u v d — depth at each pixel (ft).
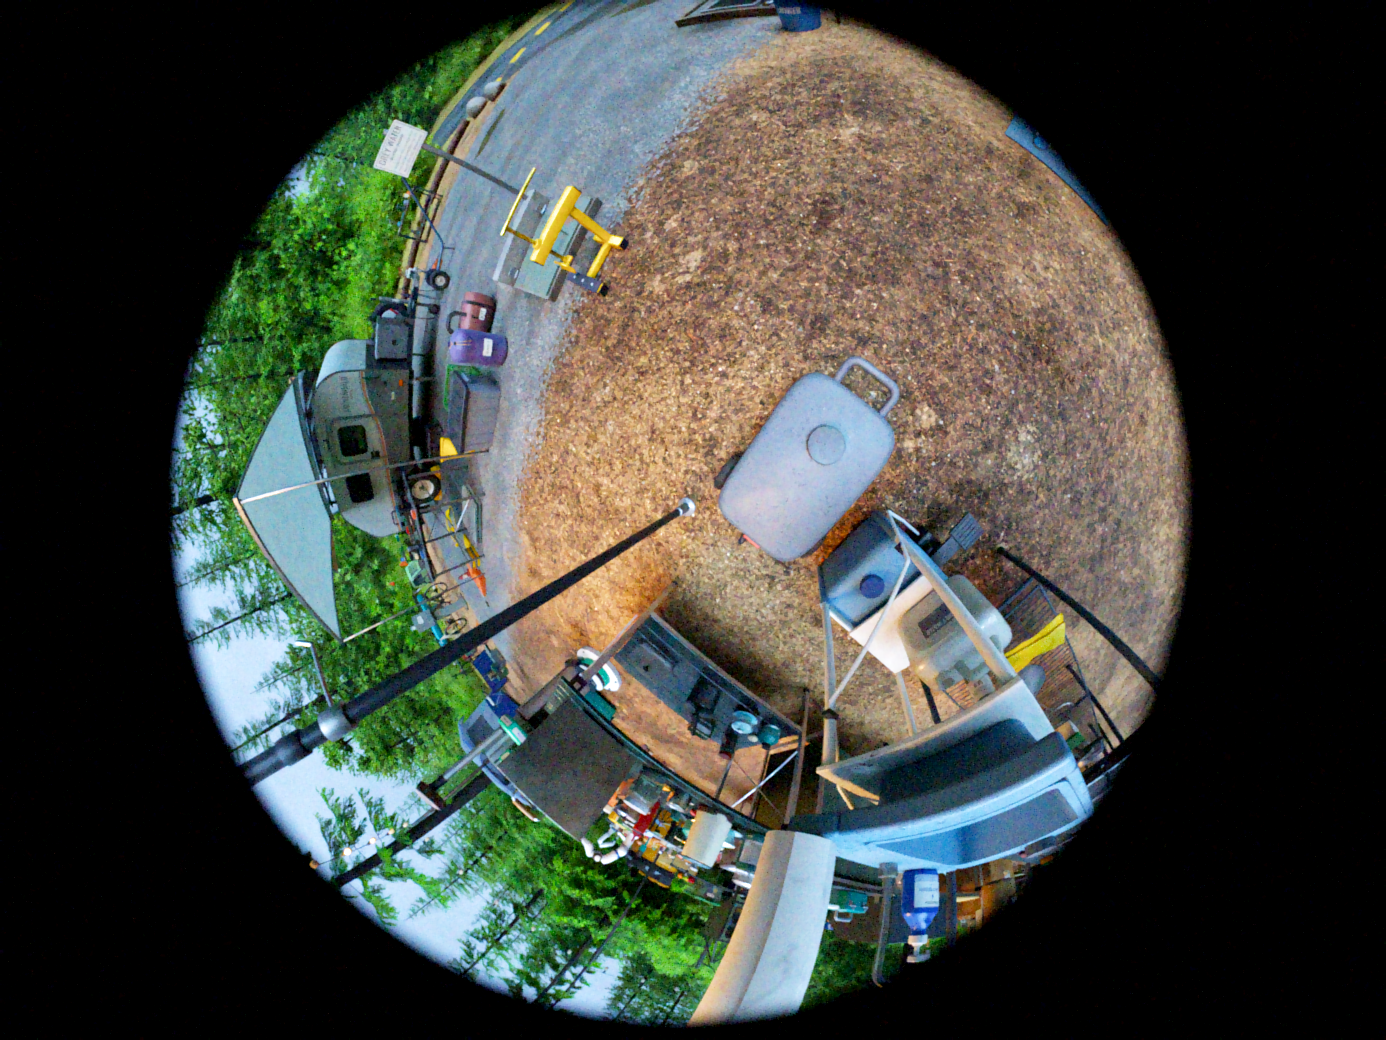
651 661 3.312
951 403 1.739
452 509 9.380
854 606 2.014
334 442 4.569
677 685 3.460
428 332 7.716
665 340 3.033
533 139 2.640
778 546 2.306
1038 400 1.140
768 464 2.161
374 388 5.182
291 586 1.927
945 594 0.919
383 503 7.659
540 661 8.661
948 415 1.789
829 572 2.413
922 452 2.032
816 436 1.830
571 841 21.150
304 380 3.406
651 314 3.005
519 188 3.325
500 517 6.578
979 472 1.728
